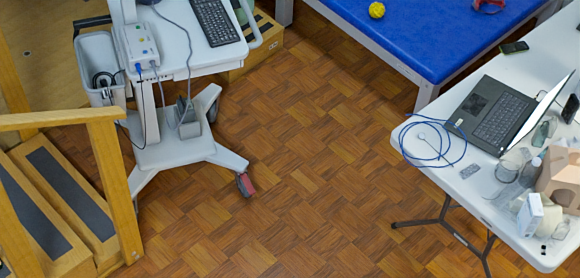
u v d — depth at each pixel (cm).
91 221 323.8
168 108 350.5
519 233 257.4
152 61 271.0
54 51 393.4
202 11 292.6
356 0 367.3
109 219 324.8
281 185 353.0
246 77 394.3
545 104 271.2
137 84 282.6
